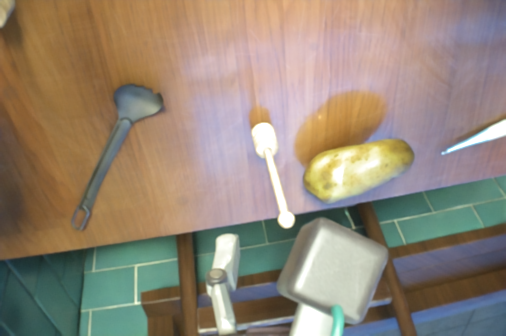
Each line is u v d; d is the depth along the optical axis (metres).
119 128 0.408
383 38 0.396
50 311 0.836
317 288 0.131
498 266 1.085
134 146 0.428
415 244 0.997
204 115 0.419
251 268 1.057
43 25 0.338
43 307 0.809
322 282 0.131
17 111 0.382
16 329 0.689
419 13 0.384
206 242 1.116
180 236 0.918
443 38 0.404
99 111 0.398
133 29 0.355
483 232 1.004
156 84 0.390
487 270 1.086
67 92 0.380
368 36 0.392
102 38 0.355
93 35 0.351
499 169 0.536
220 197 0.489
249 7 0.359
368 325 1.037
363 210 0.957
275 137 0.431
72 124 0.401
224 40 0.374
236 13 0.361
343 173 0.428
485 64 0.430
